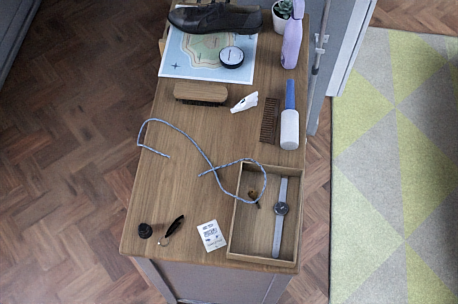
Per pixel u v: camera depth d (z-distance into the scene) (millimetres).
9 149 2156
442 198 2038
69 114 2256
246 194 1098
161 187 1110
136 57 2436
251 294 1443
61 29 2539
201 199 1095
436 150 2161
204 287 1426
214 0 2143
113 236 1951
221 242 1043
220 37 1345
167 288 1472
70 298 1819
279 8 1301
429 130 2217
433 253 1913
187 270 1224
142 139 2188
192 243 1042
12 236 1943
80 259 1899
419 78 2375
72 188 2059
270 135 1181
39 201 2026
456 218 1991
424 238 1946
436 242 1937
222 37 1345
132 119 2243
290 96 1201
